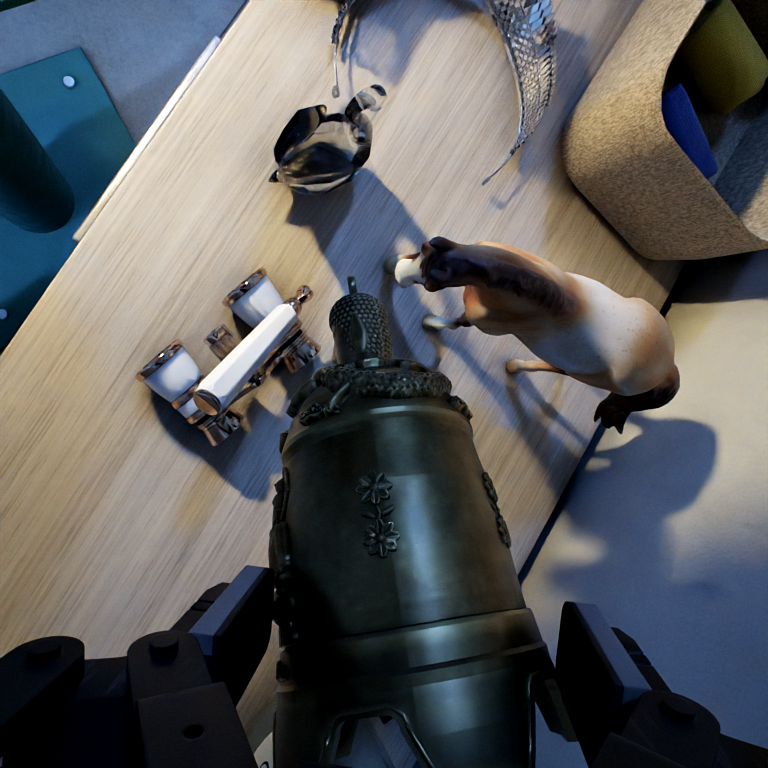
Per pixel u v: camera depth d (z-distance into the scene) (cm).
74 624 31.1
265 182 32.7
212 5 104.9
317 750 11.2
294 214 33.5
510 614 12.7
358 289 35.3
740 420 34.6
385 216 35.5
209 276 32.0
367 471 13.6
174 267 31.3
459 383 38.5
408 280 24.2
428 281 22.3
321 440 14.6
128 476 31.4
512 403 40.2
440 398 15.4
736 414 35.0
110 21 99.2
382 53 34.5
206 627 10.5
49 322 29.3
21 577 29.9
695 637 29.7
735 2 42.3
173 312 31.5
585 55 39.9
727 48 38.6
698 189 32.7
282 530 14.5
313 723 11.6
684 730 8.4
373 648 11.6
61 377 29.8
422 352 37.3
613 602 35.1
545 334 27.4
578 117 37.0
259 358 26.8
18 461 29.4
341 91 33.8
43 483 29.9
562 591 38.9
